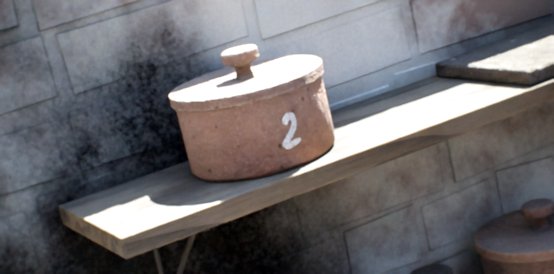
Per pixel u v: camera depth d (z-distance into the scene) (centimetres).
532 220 171.4
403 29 168.5
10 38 145.4
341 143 147.6
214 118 140.1
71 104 148.8
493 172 177.6
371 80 167.3
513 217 174.2
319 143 143.1
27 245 148.6
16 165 147.0
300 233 164.8
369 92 167.1
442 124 147.3
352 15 165.0
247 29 158.5
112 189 151.0
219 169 141.9
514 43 169.4
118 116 151.6
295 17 161.0
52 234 149.4
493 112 150.3
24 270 148.3
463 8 172.3
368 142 145.4
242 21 157.8
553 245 160.9
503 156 177.7
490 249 164.5
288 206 163.6
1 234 147.1
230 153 140.6
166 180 149.3
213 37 156.3
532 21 178.0
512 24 176.2
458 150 174.2
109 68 150.8
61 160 149.3
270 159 140.3
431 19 170.2
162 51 153.2
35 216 148.3
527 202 168.7
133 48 151.8
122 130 152.0
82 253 151.3
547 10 178.6
